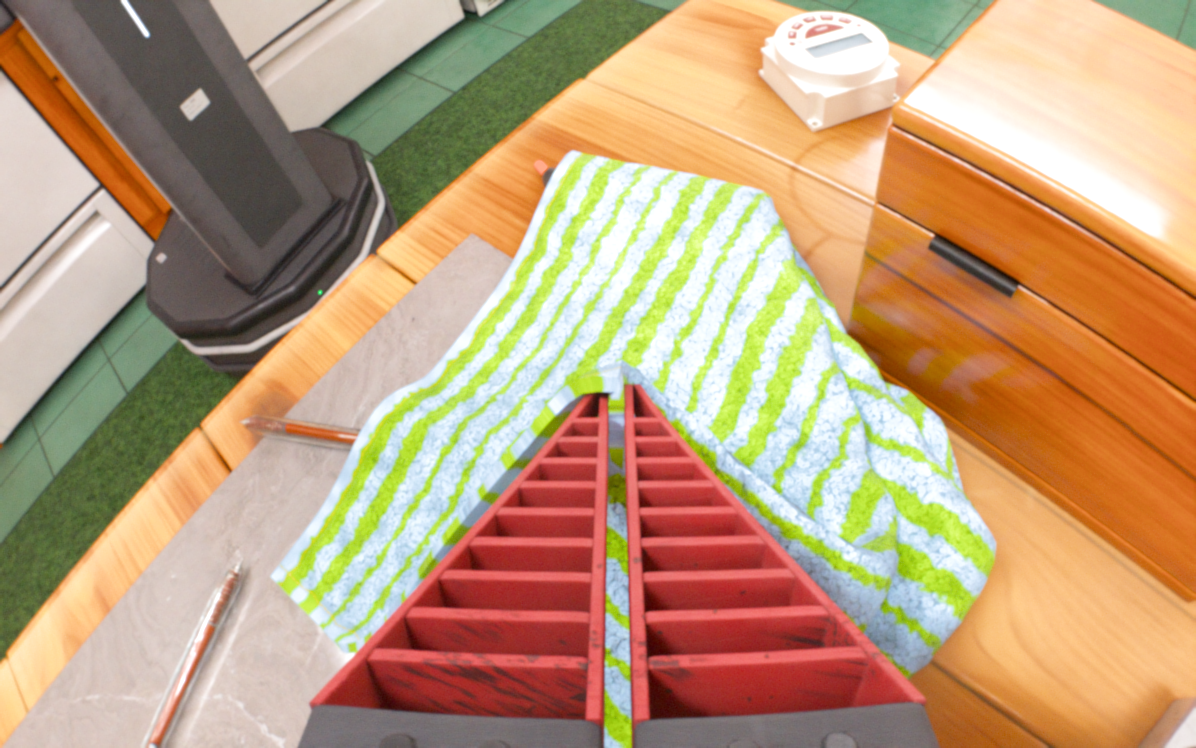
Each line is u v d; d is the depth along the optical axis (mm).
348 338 314
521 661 88
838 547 171
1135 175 138
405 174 1731
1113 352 159
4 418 1499
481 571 106
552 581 104
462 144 1751
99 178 1431
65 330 1554
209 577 263
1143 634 195
